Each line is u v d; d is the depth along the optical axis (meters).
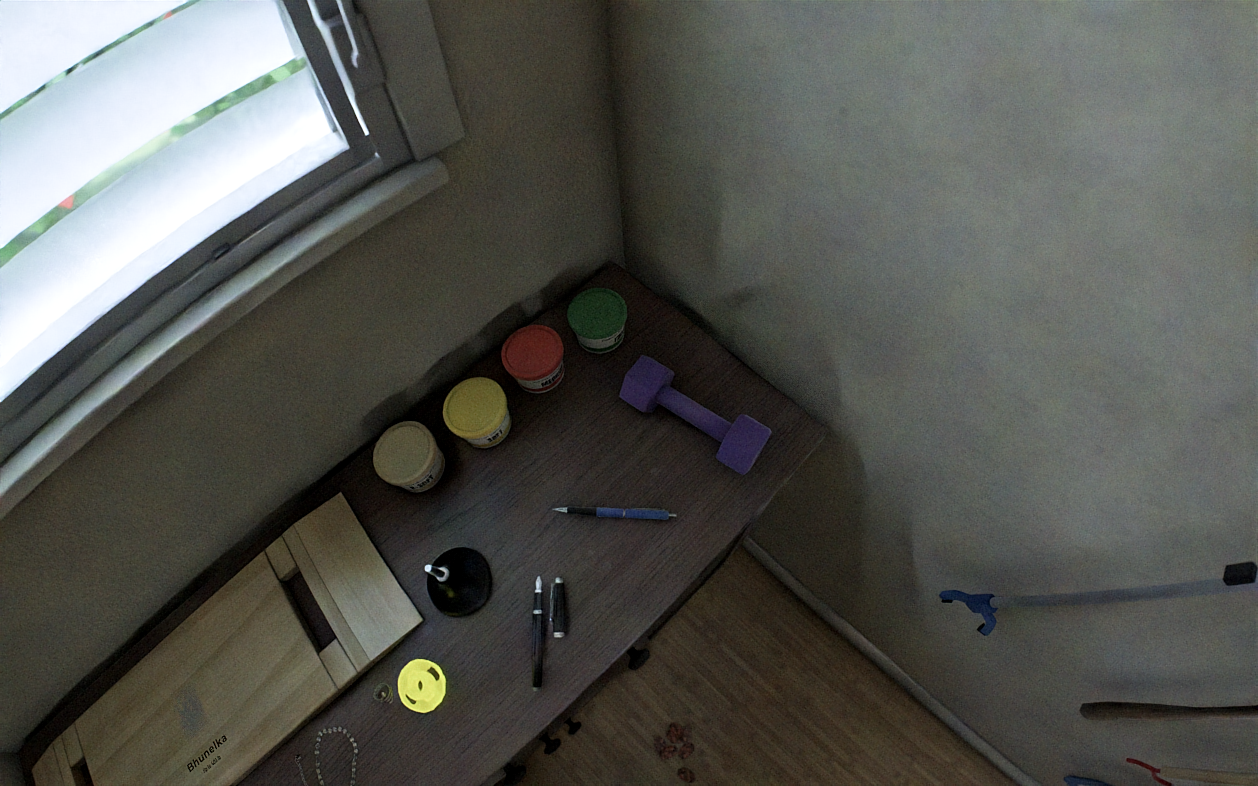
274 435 0.478
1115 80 0.212
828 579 1.011
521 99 0.477
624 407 0.626
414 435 0.546
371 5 0.305
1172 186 0.217
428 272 0.526
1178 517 0.317
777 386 0.697
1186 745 0.420
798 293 0.545
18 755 0.326
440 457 0.565
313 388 0.489
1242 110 0.167
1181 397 0.274
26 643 0.309
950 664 0.819
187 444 0.394
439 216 0.492
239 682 0.407
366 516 0.540
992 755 0.914
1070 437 0.373
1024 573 0.517
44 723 0.353
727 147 0.486
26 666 0.315
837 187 0.418
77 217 0.241
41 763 0.312
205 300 0.341
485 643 0.469
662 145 0.557
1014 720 0.755
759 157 0.463
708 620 1.181
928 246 0.384
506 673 0.453
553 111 0.517
